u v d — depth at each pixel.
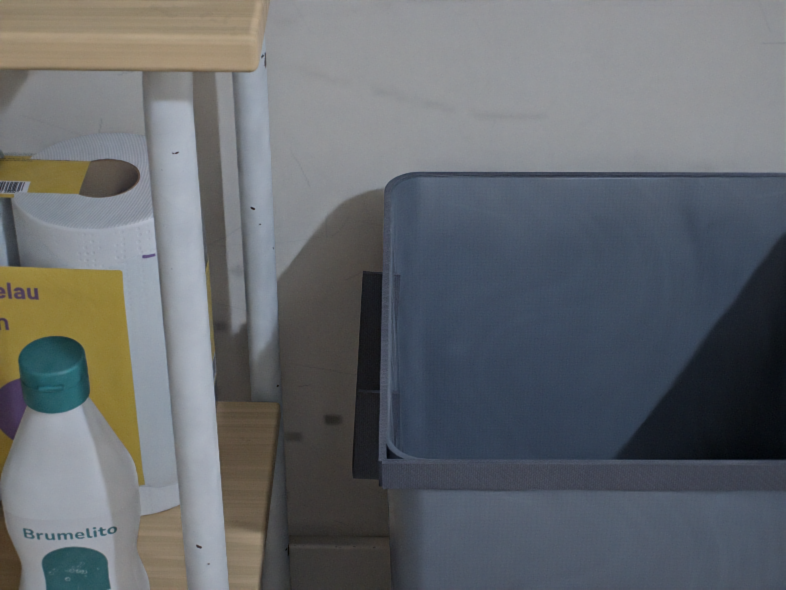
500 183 1.223
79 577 1.047
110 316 1.100
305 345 1.362
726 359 1.302
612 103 1.236
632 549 1.027
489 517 1.013
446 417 1.333
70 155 1.134
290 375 1.379
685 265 1.258
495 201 1.231
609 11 1.196
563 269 1.261
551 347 1.298
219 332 1.357
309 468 1.432
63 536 1.023
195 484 0.923
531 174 1.222
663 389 1.318
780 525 1.015
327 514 1.460
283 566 1.400
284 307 1.342
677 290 1.270
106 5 0.765
